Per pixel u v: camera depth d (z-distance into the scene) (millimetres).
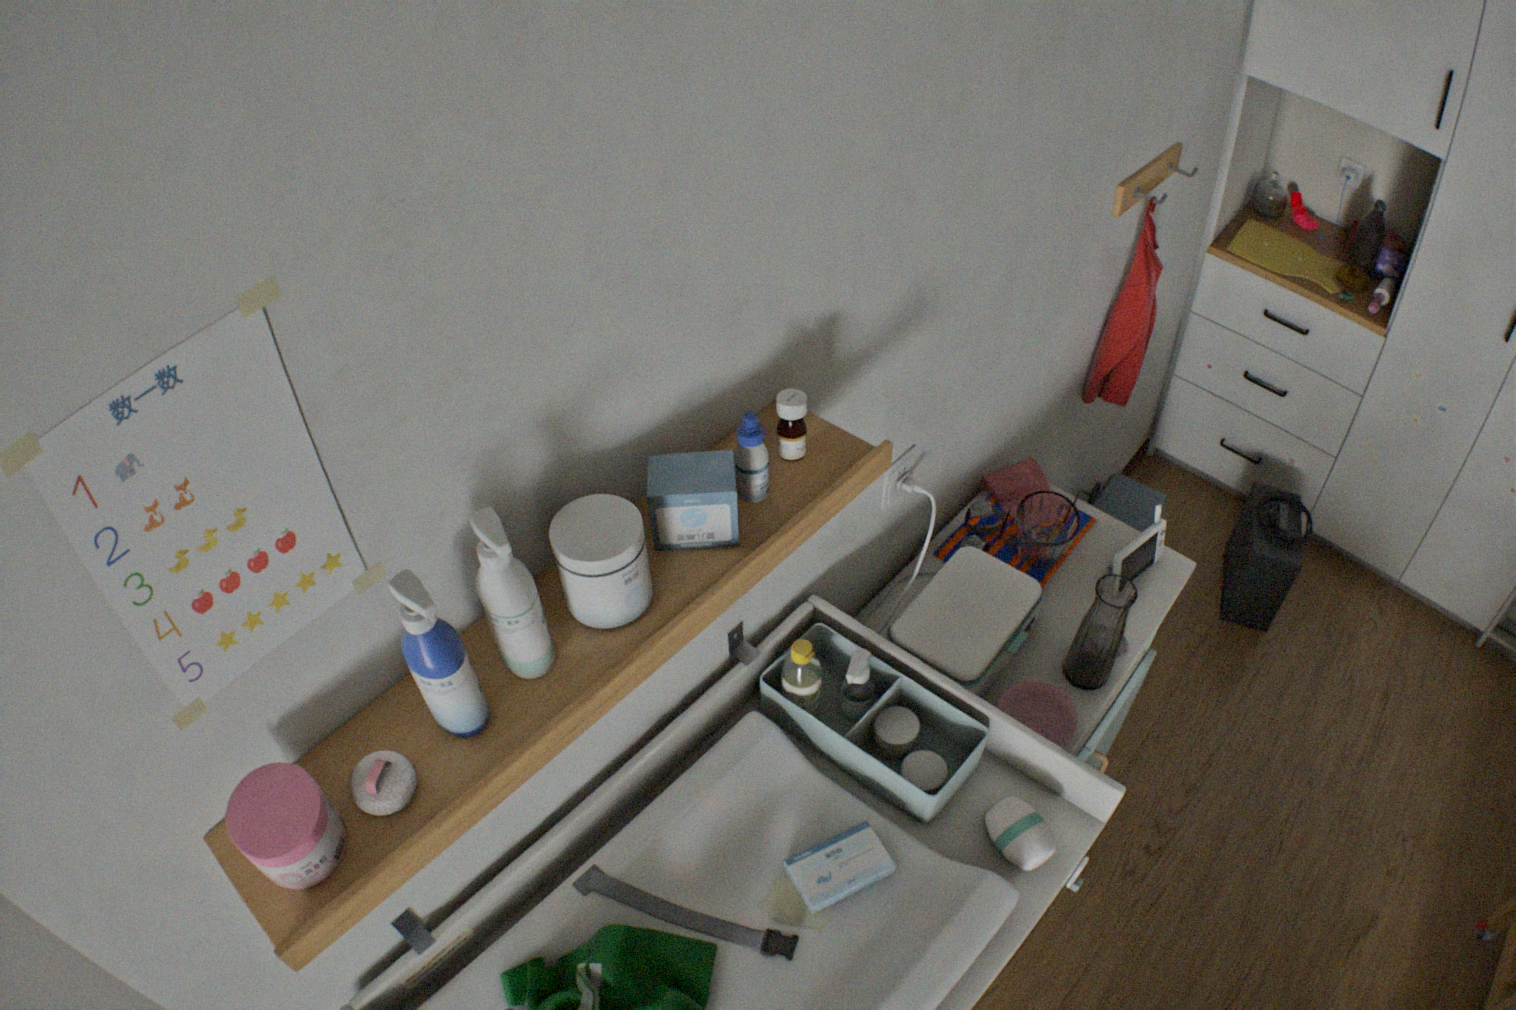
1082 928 1926
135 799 620
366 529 726
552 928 1042
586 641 866
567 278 779
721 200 882
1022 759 1254
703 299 934
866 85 967
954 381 1516
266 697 706
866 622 1578
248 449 599
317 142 535
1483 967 1669
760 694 1381
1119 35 1426
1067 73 1334
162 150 448
